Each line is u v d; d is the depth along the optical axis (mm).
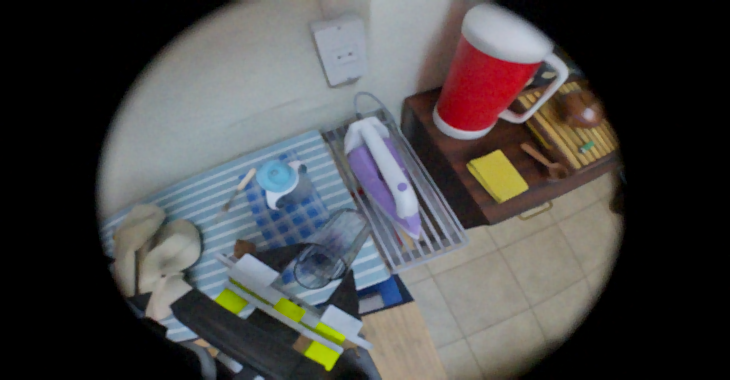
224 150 528
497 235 1213
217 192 527
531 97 487
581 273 1101
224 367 171
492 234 1218
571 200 1227
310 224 483
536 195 461
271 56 342
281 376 130
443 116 480
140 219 420
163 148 436
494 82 327
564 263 1130
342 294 253
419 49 433
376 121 424
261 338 149
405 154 547
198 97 360
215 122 432
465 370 1021
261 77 374
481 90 353
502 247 1192
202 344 1159
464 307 1121
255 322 197
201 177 544
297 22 299
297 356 146
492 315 1094
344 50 343
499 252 1186
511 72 299
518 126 512
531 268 1143
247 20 267
